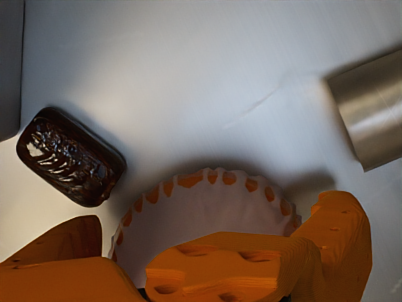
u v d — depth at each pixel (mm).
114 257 184
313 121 209
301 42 207
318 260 127
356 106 185
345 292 146
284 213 183
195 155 210
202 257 118
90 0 206
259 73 208
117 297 109
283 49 207
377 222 211
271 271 110
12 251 213
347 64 207
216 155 210
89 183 198
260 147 209
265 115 209
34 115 209
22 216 212
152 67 208
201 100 208
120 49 207
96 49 207
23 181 211
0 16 180
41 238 176
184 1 206
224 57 207
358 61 207
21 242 212
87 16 206
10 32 191
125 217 211
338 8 206
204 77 208
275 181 210
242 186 179
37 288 114
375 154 188
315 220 166
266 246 122
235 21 206
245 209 173
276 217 175
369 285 213
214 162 210
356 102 186
